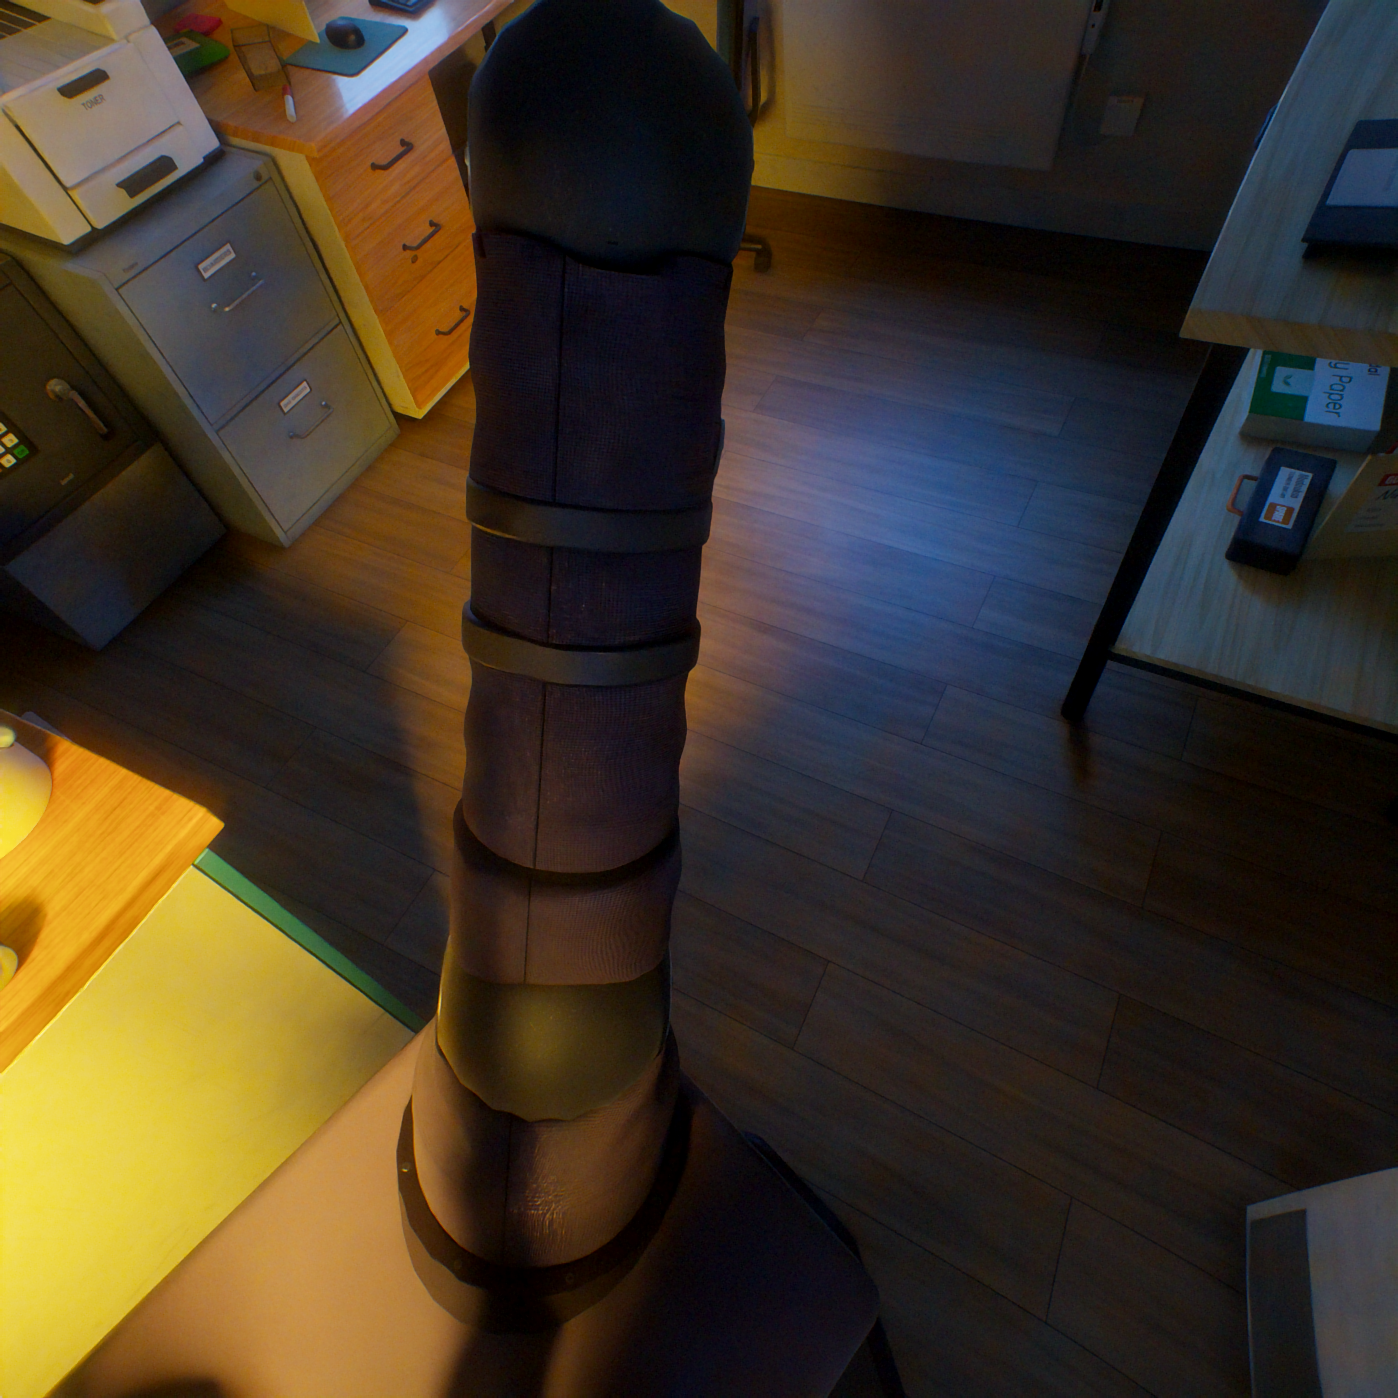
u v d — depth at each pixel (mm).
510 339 310
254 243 2022
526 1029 402
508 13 3112
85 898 823
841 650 2005
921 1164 1439
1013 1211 1396
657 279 300
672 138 285
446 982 426
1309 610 1641
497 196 297
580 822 361
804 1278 528
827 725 1899
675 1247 542
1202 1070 1480
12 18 1847
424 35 2208
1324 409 1840
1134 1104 1460
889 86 2630
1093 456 2261
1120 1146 1431
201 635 2212
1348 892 1616
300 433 2278
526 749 352
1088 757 1802
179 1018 925
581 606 331
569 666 335
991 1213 1397
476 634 349
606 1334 523
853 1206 1417
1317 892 1619
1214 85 2408
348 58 2161
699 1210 551
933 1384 1299
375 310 2288
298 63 2163
